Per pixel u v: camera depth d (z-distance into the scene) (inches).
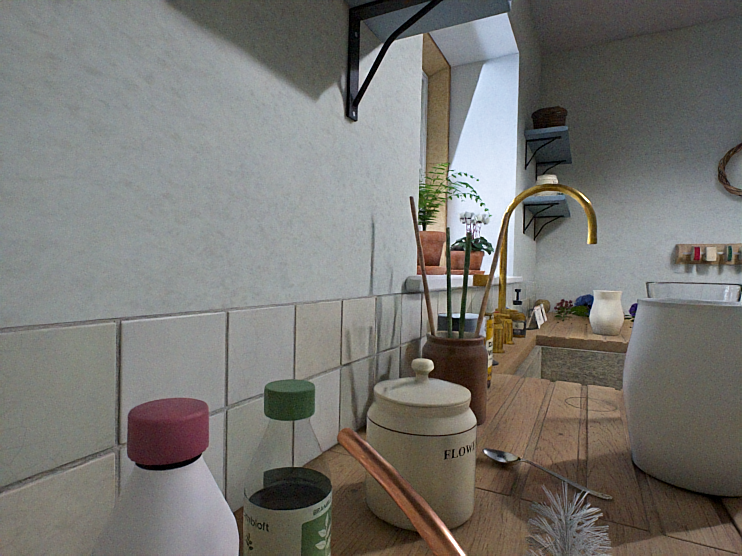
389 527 14.79
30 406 9.52
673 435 17.83
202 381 13.89
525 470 19.72
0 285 9.33
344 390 22.24
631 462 20.46
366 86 22.23
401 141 29.03
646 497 17.53
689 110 90.98
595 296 66.01
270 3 16.90
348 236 23.01
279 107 17.61
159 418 6.77
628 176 96.13
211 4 14.30
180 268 13.54
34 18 9.76
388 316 26.82
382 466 6.76
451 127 78.91
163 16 12.71
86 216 10.92
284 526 9.91
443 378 24.45
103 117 11.23
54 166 10.22
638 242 95.27
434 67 75.98
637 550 13.87
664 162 93.02
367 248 25.03
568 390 33.13
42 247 10.04
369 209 25.11
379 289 26.63
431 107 78.00
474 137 76.96
